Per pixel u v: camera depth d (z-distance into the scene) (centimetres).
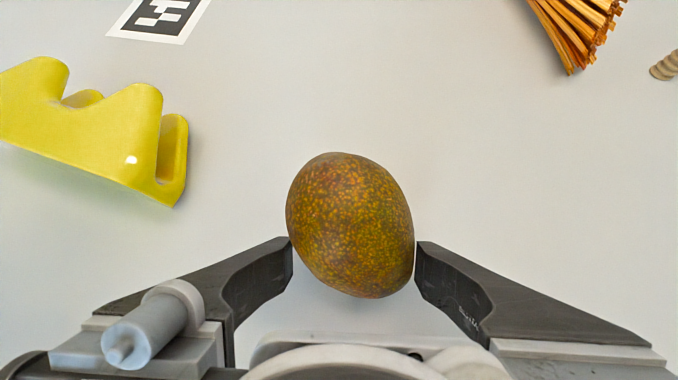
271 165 20.5
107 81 24.7
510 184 19.4
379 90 23.5
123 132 15.7
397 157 20.6
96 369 6.1
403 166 20.2
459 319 10.5
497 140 21.0
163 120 20.6
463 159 20.3
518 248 17.5
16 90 17.4
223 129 22.1
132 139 15.5
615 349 6.2
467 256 17.3
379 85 23.7
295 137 21.6
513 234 17.8
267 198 19.4
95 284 17.1
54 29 28.1
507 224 18.1
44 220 19.1
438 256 11.9
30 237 18.6
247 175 20.2
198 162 20.8
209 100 23.4
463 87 23.4
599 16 19.3
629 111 21.9
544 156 20.3
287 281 13.8
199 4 29.3
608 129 21.2
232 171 20.4
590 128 21.3
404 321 15.8
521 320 7.2
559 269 16.8
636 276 16.6
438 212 18.6
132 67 25.4
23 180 20.5
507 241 17.7
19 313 16.5
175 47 26.5
